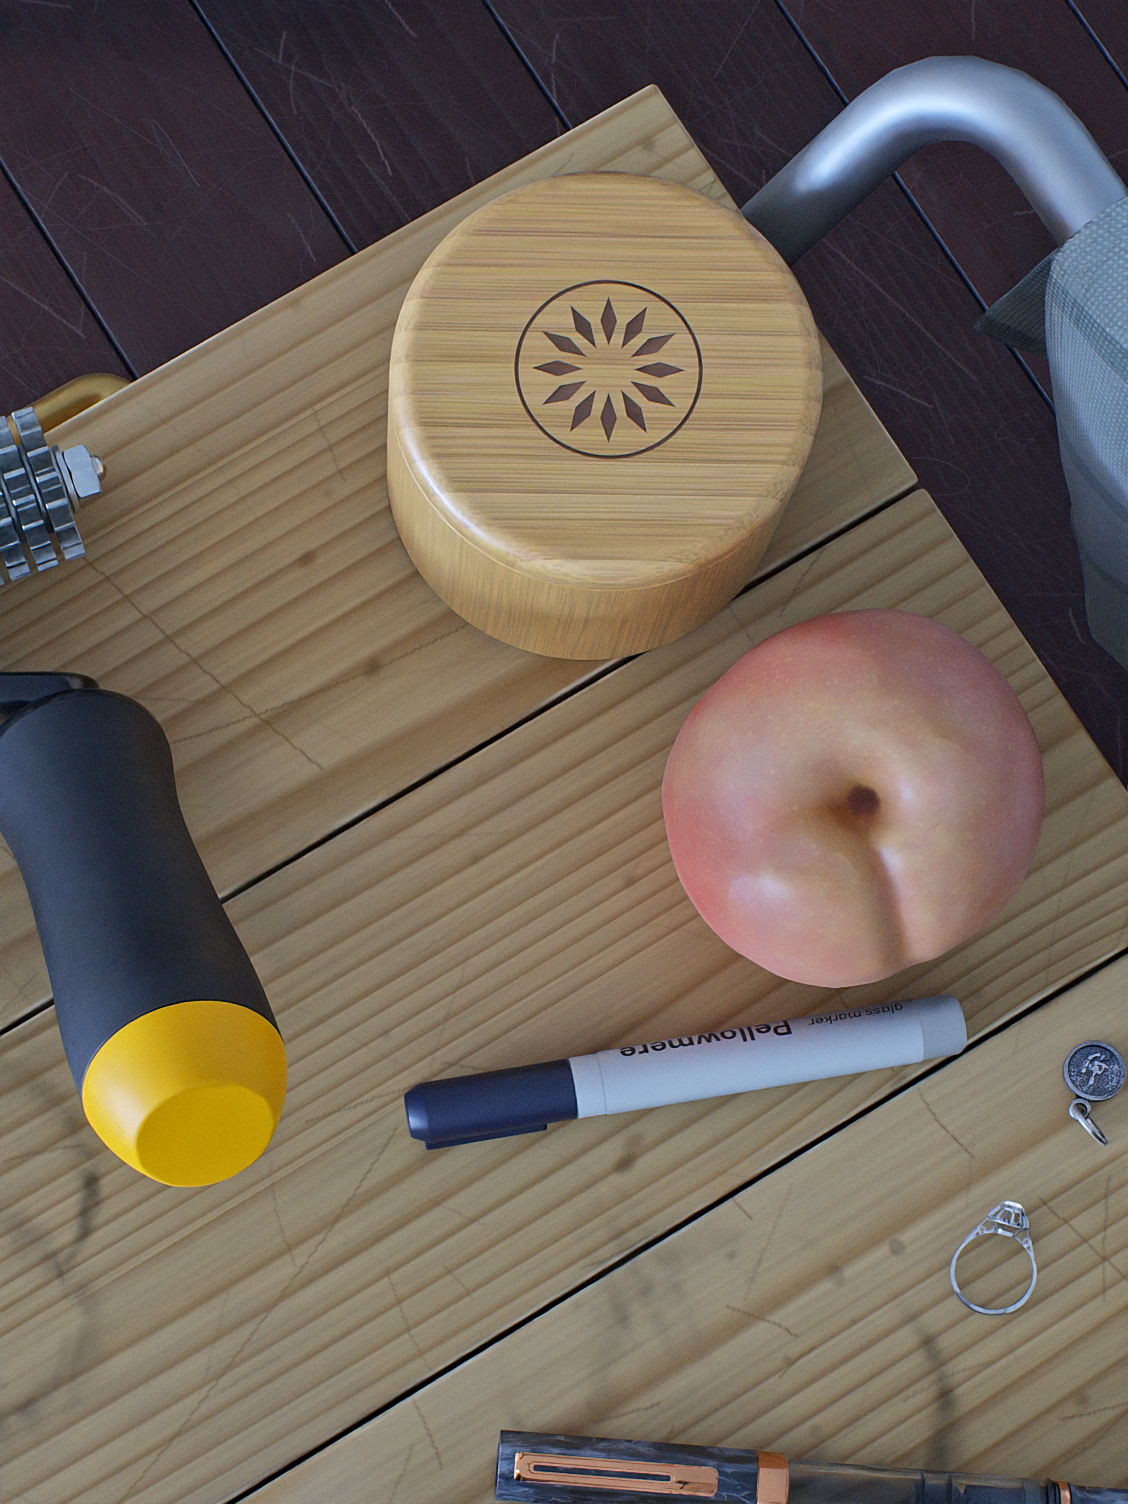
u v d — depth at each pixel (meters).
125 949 0.639
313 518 0.742
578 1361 0.711
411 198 1.648
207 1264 0.714
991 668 0.675
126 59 1.658
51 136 1.651
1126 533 0.769
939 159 1.656
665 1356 0.712
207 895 0.664
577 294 0.678
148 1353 0.710
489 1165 0.718
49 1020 0.722
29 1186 0.716
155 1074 0.617
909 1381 0.712
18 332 1.633
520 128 1.655
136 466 0.743
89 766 0.682
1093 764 0.735
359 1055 0.722
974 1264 0.716
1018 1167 0.720
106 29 1.661
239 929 0.726
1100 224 0.713
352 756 0.733
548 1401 0.710
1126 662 0.847
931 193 1.653
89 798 0.675
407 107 1.656
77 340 1.633
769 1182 0.718
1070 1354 0.713
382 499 0.743
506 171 0.756
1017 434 1.632
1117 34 1.669
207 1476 0.706
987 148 0.732
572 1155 0.719
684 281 0.678
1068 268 0.721
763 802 0.664
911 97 0.738
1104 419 0.737
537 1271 0.714
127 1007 0.625
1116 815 0.733
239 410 0.746
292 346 0.749
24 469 0.706
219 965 0.636
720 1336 0.713
